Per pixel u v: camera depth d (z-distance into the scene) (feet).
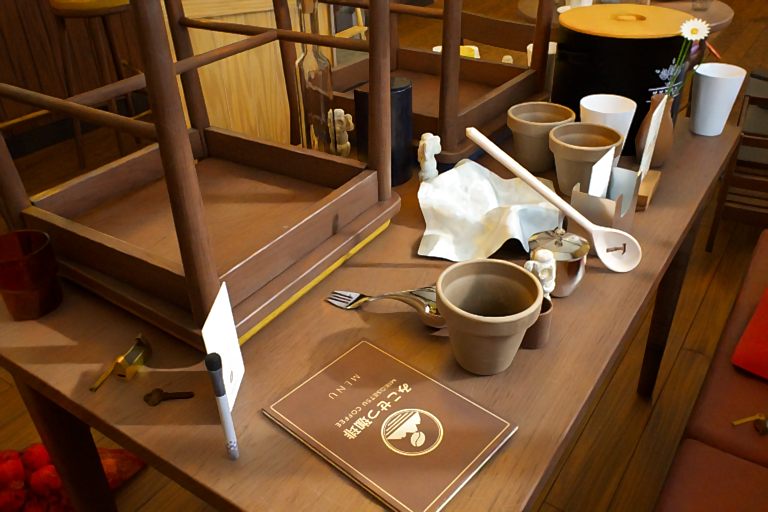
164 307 2.551
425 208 3.309
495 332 2.186
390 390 2.319
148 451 2.160
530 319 2.214
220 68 6.479
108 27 9.268
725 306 6.462
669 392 5.495
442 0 19.015
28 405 3.021
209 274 2.320
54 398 2.458
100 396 2.370
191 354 2.552
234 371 2.338
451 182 3.450
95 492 3.343
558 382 2.364
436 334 2.612
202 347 2.513
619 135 3.439
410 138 3.689
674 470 3.121
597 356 2.475
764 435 3.267
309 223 2.804
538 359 2.471
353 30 12.169
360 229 3.021
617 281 2.885
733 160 6.710
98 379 2.447
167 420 2.262
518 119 3.664
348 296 2.841
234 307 2.538
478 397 2.312
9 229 8.052
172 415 2.281
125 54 11.092
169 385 2.409
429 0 18.489
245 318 2.480
